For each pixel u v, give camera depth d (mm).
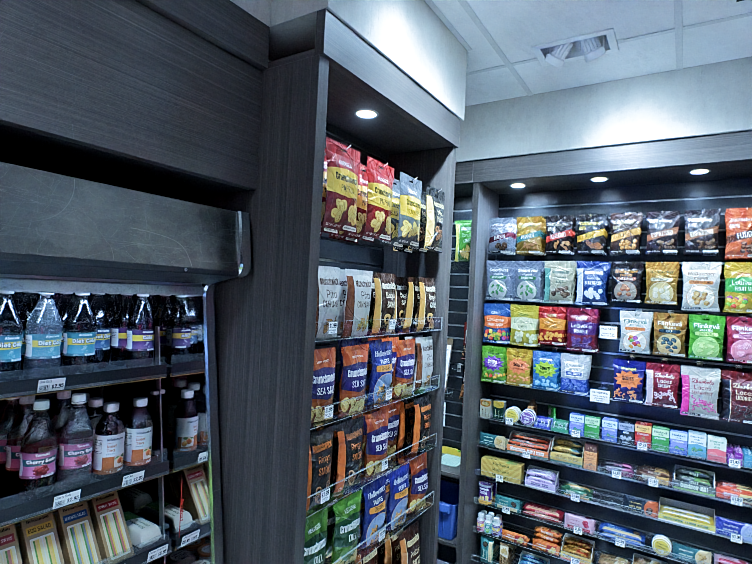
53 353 1175
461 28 1819
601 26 1760
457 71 1901
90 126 962
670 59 1971
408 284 2021
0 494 1149
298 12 1278
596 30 1787
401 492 1711
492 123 2477
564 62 2039
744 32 1754
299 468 1221
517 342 2521
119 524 1313
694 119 2010
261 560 1273
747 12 1634
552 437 2587
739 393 2013
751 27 1721
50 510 1129
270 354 1284
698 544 2227
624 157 2156
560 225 2430
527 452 2476
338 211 1316
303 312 1229
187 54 1140
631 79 2141
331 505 1495
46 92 895
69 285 1034
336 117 1680
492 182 2514
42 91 889
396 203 1708
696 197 2286
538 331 2556
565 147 2280
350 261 1885
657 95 2085
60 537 1219
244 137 1294
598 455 2464
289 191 1271
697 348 2098
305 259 1232
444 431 2920
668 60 1980
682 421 2278
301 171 1251
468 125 2547
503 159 2452
